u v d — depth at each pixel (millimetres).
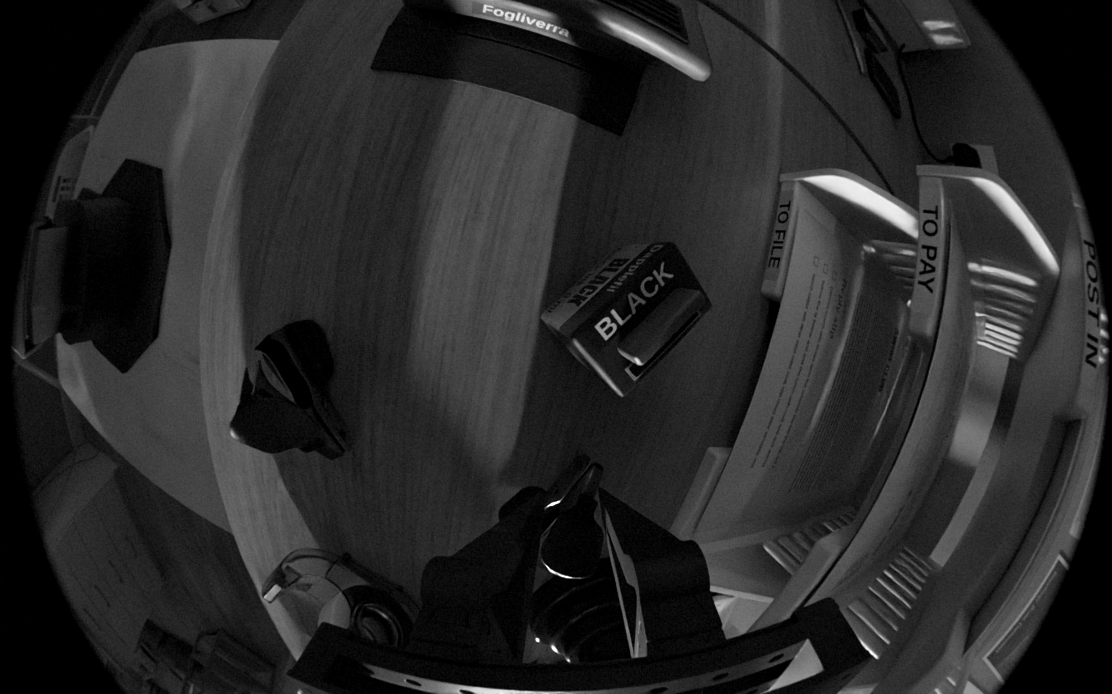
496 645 75
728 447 200
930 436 111
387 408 135
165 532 646
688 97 130
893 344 226
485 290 134
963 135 134
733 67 129
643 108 127
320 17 69
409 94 100
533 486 165
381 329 126
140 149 82
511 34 96
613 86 115
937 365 82
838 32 134
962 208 63
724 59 126
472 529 164
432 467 148
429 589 77
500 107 112
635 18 52
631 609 98
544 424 158
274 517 130
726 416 191
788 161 155
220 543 764
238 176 85
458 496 156
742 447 181
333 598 121
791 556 196
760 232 163
